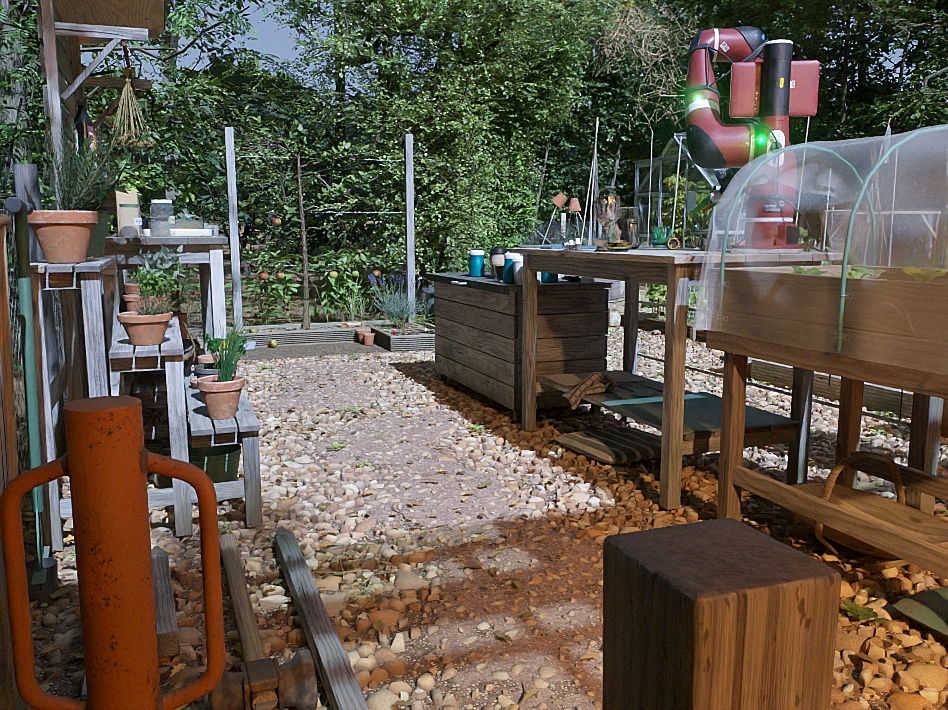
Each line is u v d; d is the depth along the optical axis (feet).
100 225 8.441
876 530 5.781
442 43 26.072
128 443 3.476
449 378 15.146
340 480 9.150
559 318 11.579
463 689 4.907
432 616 5.822
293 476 9.303
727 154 8.267
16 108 24.854
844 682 5.038
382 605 5.992
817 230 50.842
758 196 8.082
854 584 6.289
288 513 8.085
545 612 5.857
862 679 4.992
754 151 8.220
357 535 7.389
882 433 10.815
